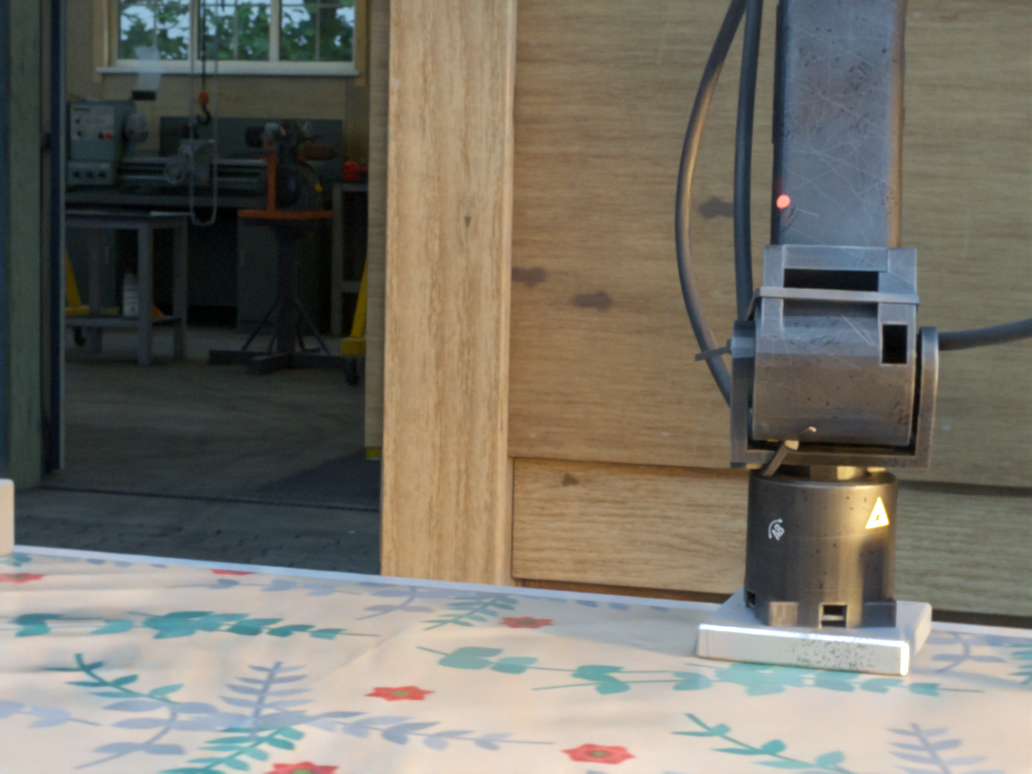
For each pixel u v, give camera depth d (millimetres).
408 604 966
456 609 958
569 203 1515
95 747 723
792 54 886
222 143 12589
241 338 11823
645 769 712
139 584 997
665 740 748
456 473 1536
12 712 765
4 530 1058
